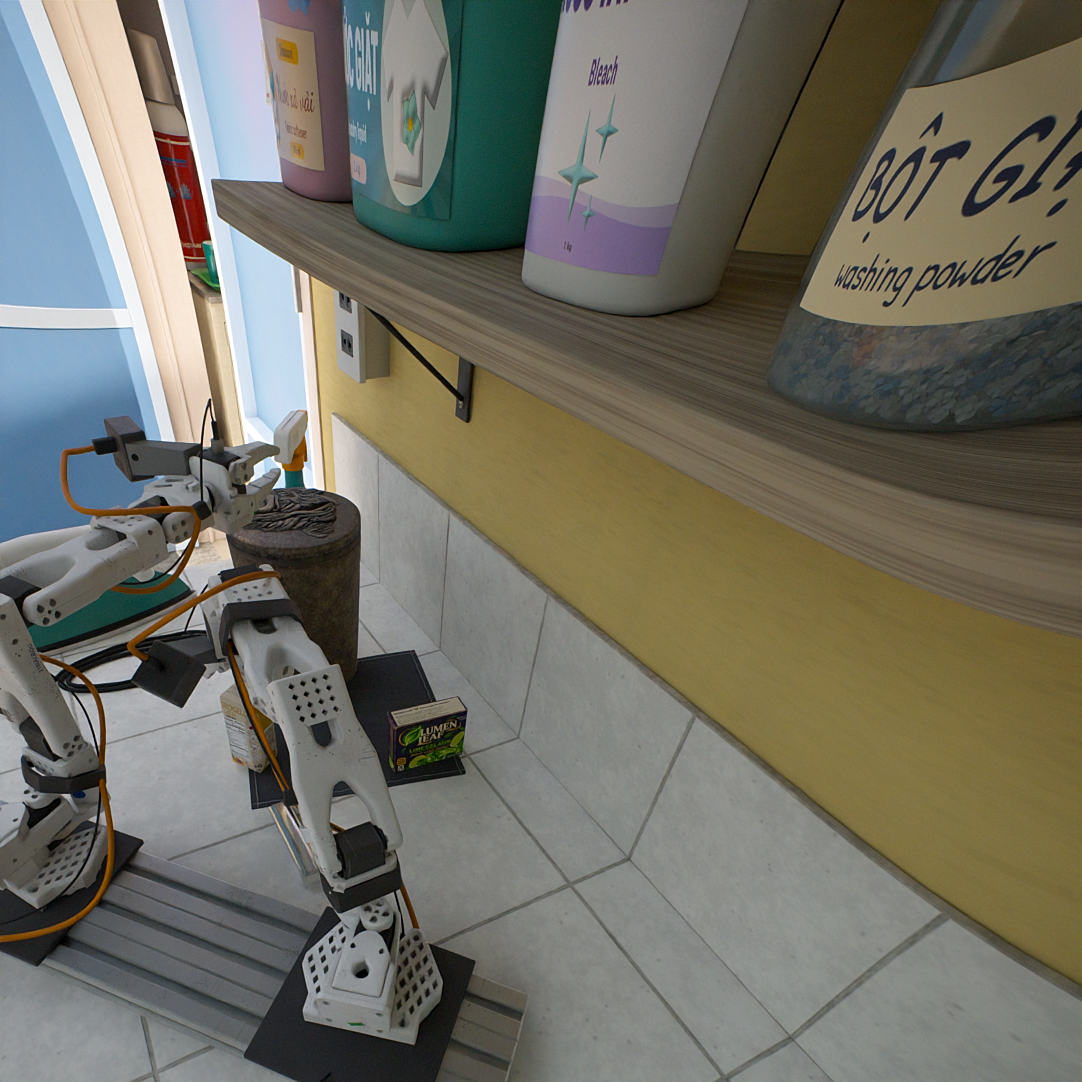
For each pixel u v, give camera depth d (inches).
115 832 24.51
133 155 78.55
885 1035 18.29
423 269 15.27
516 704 30.30
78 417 88.36
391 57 15.74
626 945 23.55
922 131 7.52
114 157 78.13
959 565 6.79
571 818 27.65
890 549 7.21
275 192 22.43
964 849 15.34
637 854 25.60
